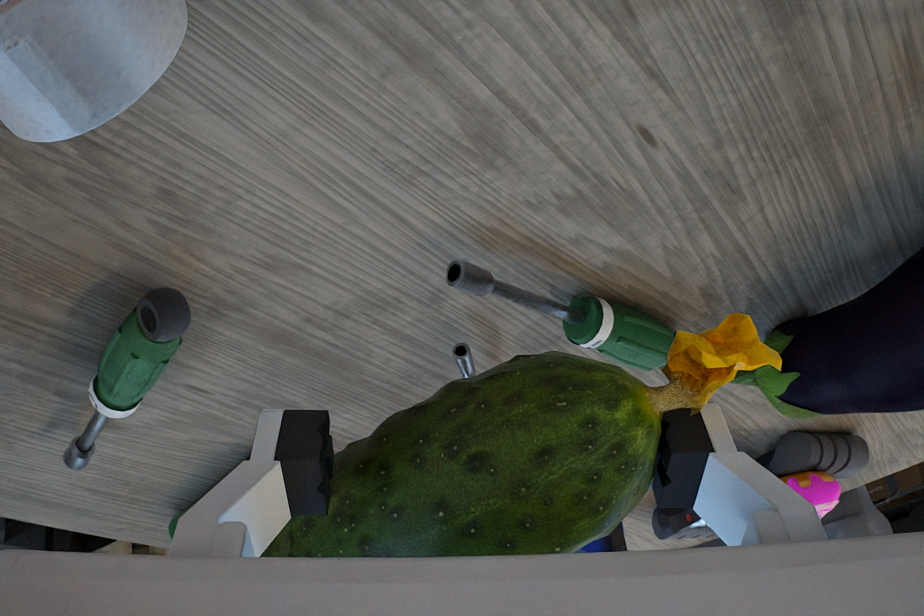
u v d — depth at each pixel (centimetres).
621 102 33.2
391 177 34.9
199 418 51.4
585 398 15.9
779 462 75.0
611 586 12.9
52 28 16.7
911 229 46.4
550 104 32.7
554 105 32.8
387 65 29.5
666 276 46.2
